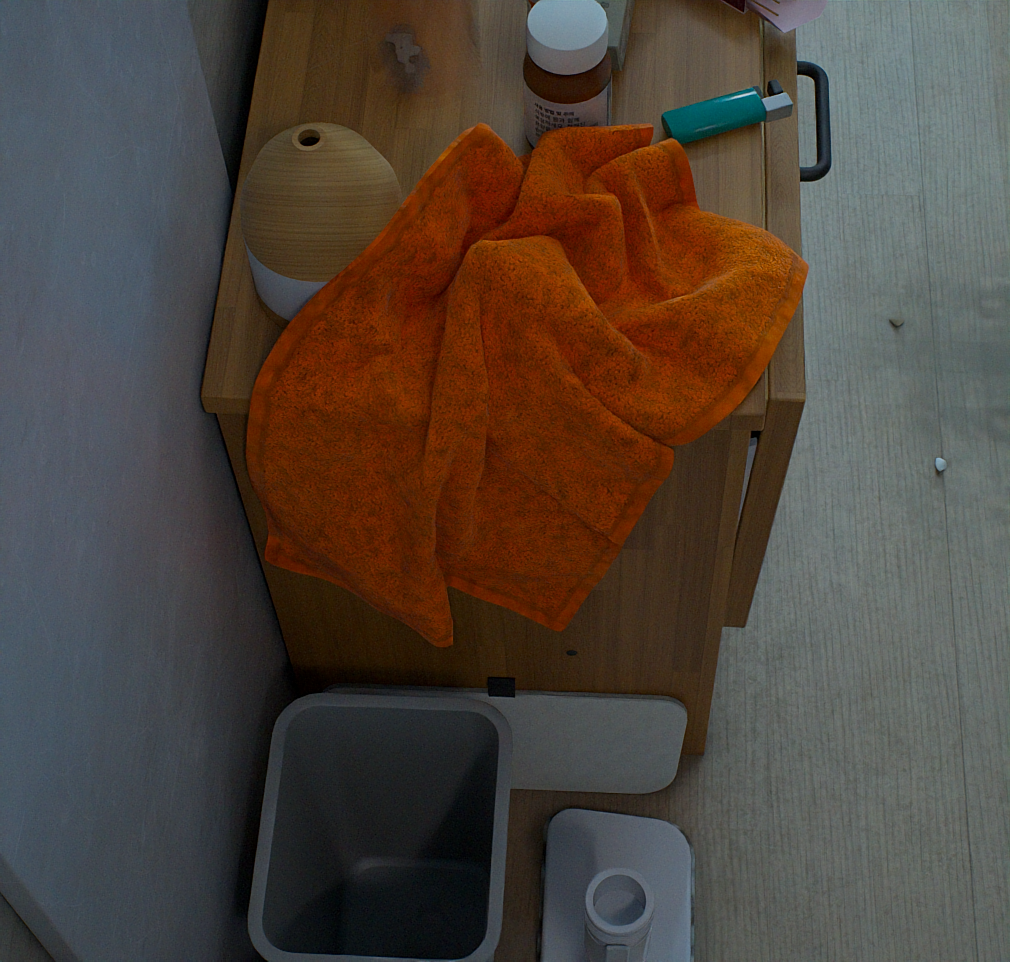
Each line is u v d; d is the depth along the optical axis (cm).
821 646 152.6
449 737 125.8
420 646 133.9
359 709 123.1
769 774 147.0
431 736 125.8
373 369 105.9
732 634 153.4
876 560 156.6
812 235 174.5
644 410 104.4
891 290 171.0
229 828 120.6
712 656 132.7
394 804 135.4
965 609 154.1
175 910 106.2
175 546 103.2
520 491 113.5
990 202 176.0
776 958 139.5
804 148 180.0
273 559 120.7
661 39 119.8
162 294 98.4
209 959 115.8
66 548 82.7
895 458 161.7
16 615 76.1
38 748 79.6
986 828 144.3
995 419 163.5
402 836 140.2
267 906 117.1
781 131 118.9
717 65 118.6
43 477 79.0
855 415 164.1
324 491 110.7
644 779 144.9
